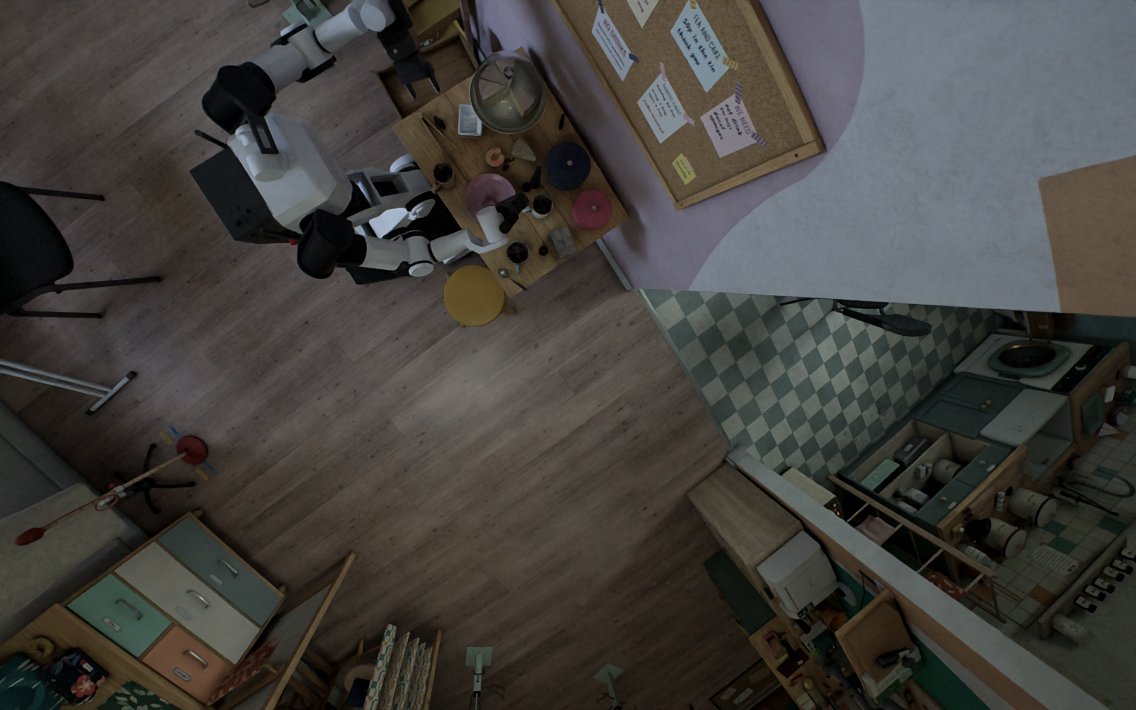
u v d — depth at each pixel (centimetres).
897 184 53.6
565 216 149.4
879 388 295.2
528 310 226.6
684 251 136.3
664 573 285.5
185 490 204.3
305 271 93.2
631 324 240.8
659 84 85.9
